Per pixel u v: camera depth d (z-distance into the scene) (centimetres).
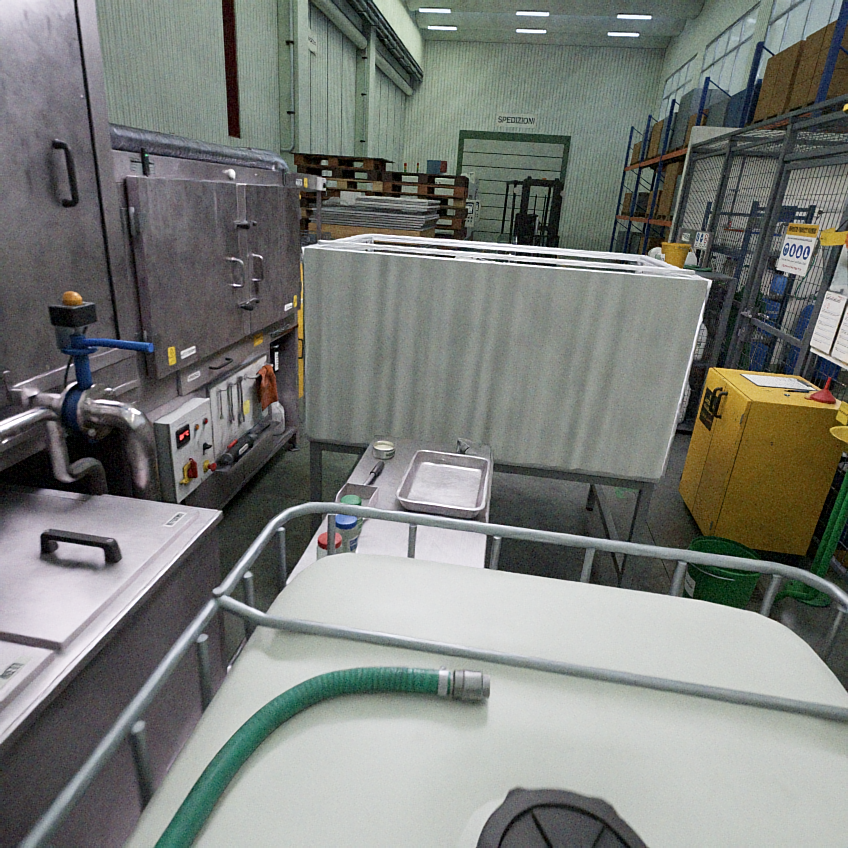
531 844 55.9
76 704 111.5
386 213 707.0
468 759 66.9
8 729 94.6
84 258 179.2
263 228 298.3
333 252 219.3
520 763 67.7
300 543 301.9
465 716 71.8
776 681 81.0
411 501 166.9
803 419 283.0
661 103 2104.7
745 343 443.1
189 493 251.1
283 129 1169.6
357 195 719.2
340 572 98.8
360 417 242.3
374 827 58.6
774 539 307.1
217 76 914.4
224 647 176.9
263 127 1095.8
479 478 192.6
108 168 184.2
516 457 237.3
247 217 279.0
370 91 1655.6
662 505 367.3
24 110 151.5
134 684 130.5
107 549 132.3
